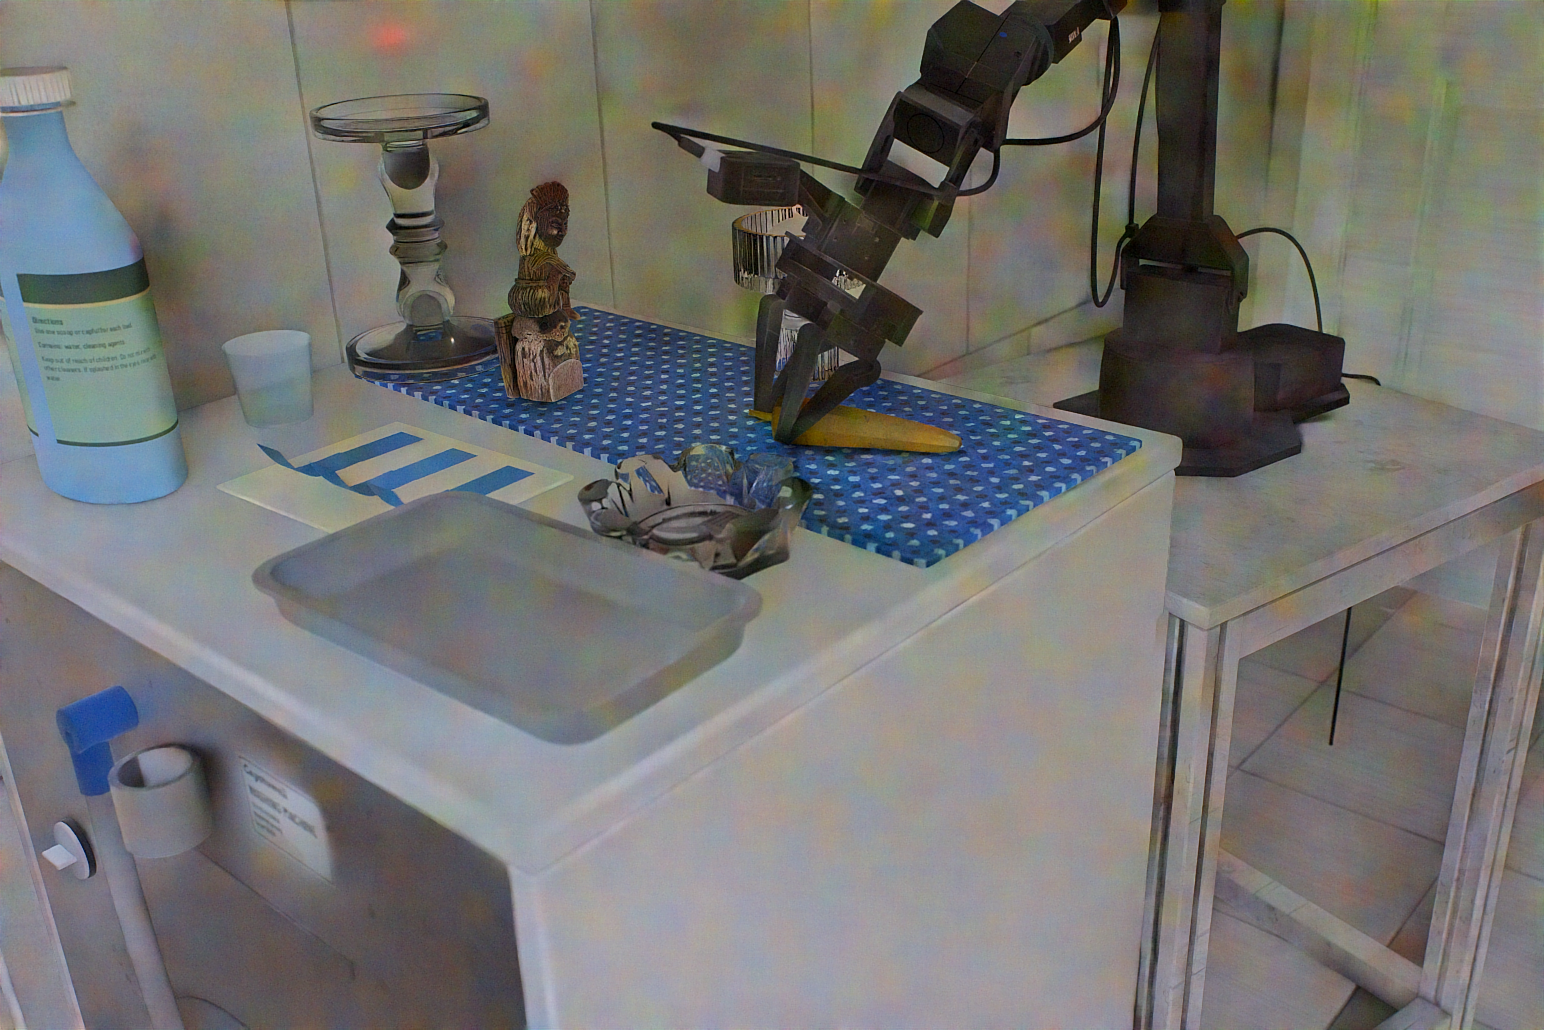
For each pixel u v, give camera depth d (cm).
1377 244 242.0
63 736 81.5
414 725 65.9
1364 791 204.3
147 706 81.0
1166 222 121.0
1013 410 99.5
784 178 86.4
